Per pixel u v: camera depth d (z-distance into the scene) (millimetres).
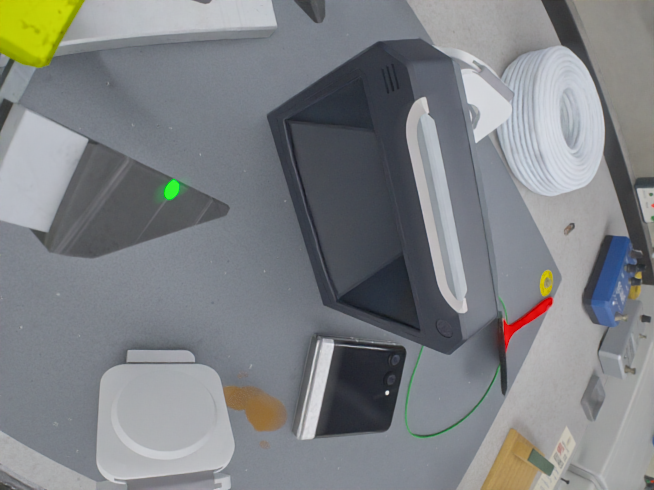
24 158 65
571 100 400
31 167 67
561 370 524
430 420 367
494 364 419
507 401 447
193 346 238
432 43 331
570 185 388
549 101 349
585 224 528
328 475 304
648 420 755
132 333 218
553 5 427
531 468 489
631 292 630
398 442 346
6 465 182
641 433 732
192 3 205
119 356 215
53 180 71
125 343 216
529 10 420
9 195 65
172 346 231
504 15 392
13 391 184
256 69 246
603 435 641
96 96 197
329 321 293
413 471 361
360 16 287
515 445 453
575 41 446
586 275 543
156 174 91
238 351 255
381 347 301
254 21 226
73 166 74
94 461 209
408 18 314
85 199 75
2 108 69
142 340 221
